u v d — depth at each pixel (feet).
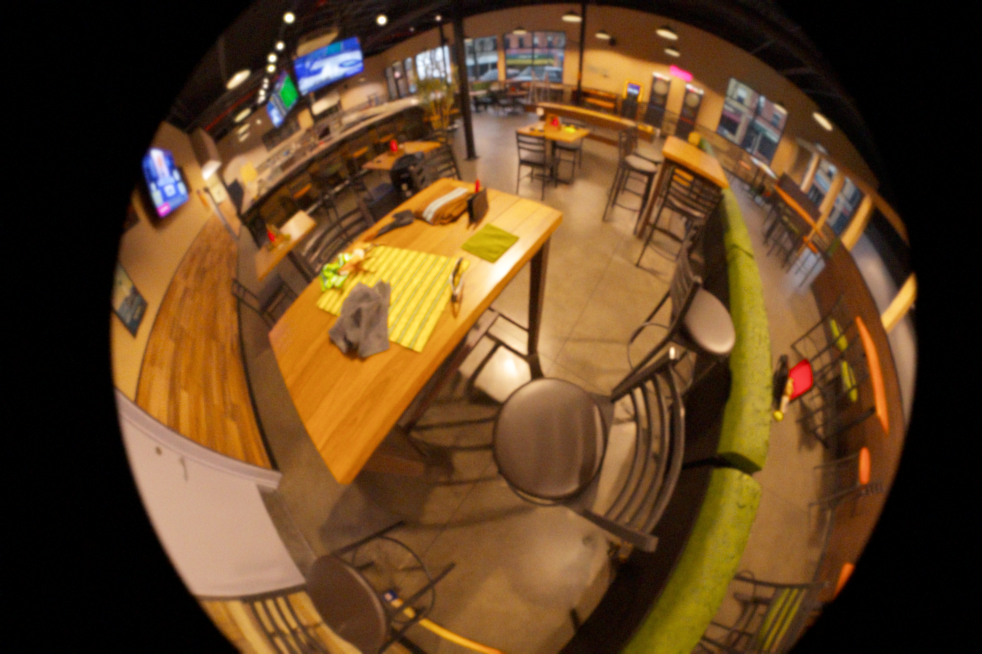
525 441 2.353
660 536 2.764
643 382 2.161
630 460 4.296
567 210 8.834
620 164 6.440
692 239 3.036
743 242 4.988
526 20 14.367
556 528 3.706
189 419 1.414
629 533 1.272
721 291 4.961
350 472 1.391
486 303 2.223
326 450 1.413
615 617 2.017
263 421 4.467
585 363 5.492
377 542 3.393
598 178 10.656
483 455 4.499
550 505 3.190
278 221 8.543
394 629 2.221
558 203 9.121
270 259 4.589
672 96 14.374
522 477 2.168
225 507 1.404
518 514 3.882
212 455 1.716
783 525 2.361
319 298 2.245
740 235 5.182
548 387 2.656
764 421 2.429
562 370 5.422
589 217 8.595
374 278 2.319
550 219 2.762
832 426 3.149
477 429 4.777
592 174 10.903
